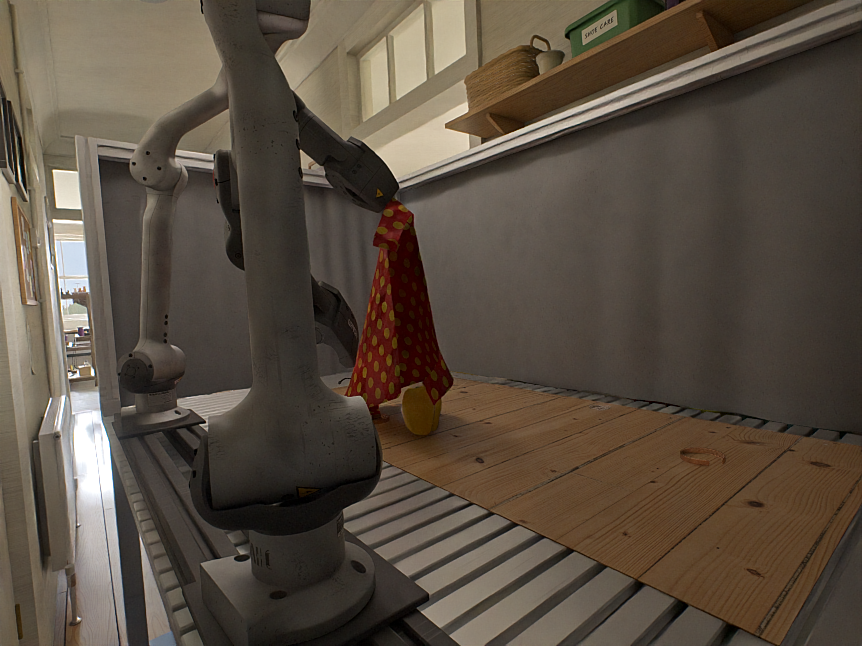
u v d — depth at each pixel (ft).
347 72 9.505
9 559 4.189
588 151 3.542
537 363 4.067
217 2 1.019
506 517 1.691
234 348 4.446
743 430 2.556
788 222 2.596
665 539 1.498
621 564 1.374
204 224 4.275
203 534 1.429
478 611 1.234
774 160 2.636
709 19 3.776
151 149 2.541
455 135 17.256
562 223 3.752
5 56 6.835
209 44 10.500
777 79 2.598
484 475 2.088
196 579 1.182
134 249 3.926
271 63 1.050
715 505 1.711
